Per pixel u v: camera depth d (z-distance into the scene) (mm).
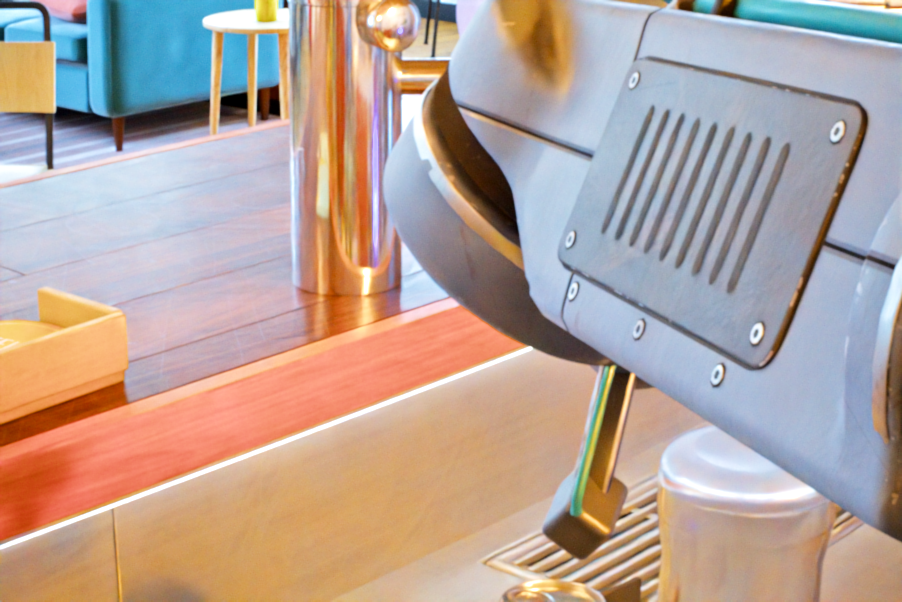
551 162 377
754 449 270
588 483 554
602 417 539
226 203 1428
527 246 374
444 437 1230
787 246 274
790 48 296
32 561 975
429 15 8573
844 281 257
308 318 1152
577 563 1235
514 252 401
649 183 327
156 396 1014
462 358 1191
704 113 316
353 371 1112
